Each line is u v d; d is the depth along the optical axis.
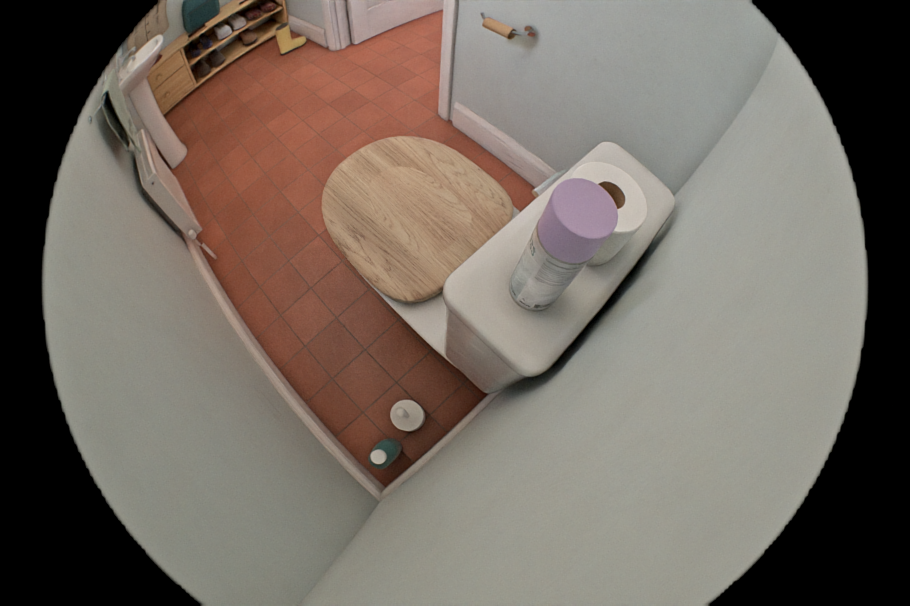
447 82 1.436
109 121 0.553
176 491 0.257
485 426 0.667
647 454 0.115
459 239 0.924
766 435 0.059
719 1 0.405
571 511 0.125
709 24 0.505
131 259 0.563
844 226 0.057
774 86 0.287
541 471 0.203
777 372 0.072
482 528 0.185
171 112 1.701
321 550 0.438
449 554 0.178
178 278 0.861
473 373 0.750
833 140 0.068
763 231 0.151
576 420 0.236
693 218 0.416
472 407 1.230
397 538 0.322
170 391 0.429
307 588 0.301
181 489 0.271
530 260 0.399
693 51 0.619
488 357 0.564
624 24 0.716
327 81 1.747
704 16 0.496
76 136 0.304
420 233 0.925
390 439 1.076
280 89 1.728
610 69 0.879
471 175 0.997
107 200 0.528
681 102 0.776
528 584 0.092
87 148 0.416
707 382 0.115
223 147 1.573
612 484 0.118
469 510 0.243
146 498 0.189
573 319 0.494
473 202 0.964
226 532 0.280
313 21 1.754
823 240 0.075
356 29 1.771
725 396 0.095
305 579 0.320
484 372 0.664
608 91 0.949
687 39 0.603
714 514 0.054
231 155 1.553
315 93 1.710
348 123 1.630
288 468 0.642
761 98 0.375
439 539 0.223
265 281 1.341
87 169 0.413
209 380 0.622
